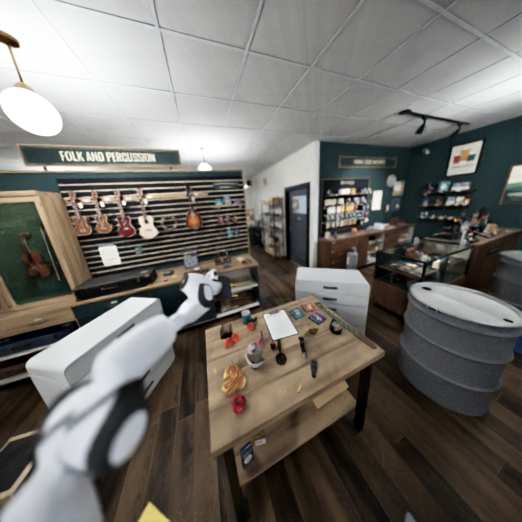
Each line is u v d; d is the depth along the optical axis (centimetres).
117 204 216.5
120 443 28.9
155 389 169.1
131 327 147.9
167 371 187.0
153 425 140.6
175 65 129.8
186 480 110.6
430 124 289.3
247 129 249.4
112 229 213.2
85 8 89.6
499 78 178.9
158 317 47.9
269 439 111.7
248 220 729.5
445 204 372.6
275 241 499.7
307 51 127.1
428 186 397.2
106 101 164.1
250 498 101.9
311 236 379.4
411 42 126.8
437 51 137.0
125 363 35.6
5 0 84.1
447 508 93.5
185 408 150.8
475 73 167.0
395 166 420.0
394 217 465.3
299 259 457.7
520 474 102.5
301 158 369.9
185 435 132.8
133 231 220.7
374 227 427.8
